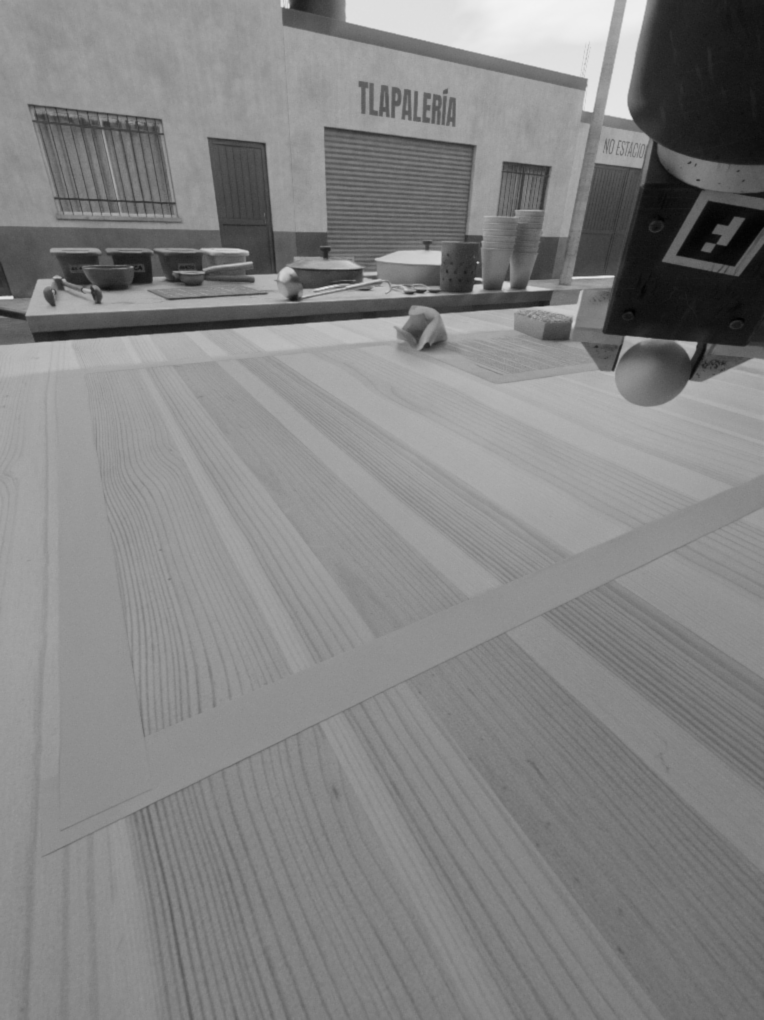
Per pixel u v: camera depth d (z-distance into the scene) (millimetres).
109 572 288
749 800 182
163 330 1542
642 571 303
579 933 147
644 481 412
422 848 165
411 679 227
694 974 139
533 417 545
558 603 275
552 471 425
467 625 258
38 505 353
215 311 1018
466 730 204
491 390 630
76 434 468
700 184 195
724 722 211
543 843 168
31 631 247
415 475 411
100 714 206
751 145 164
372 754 194
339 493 380
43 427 482
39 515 341
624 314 261
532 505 372
